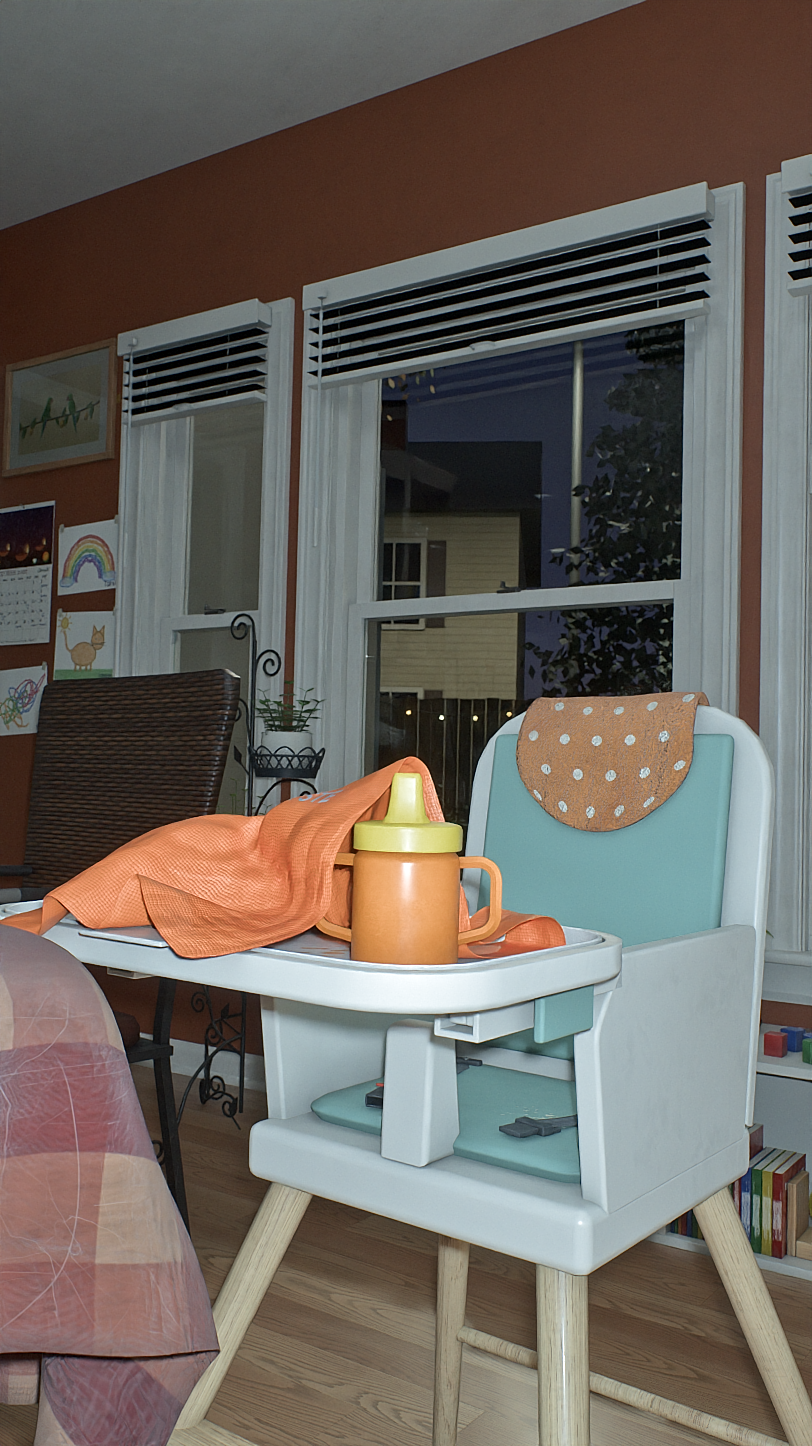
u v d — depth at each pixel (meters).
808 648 2.552
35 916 0.857
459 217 3.089
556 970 0.742
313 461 3.298
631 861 1.222
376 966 0.685
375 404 3.321
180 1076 3.416
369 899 0.759
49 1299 0.616
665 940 1.015
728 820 1.182
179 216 3.648
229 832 0.874
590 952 0.776
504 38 2.988
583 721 1.286
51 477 3.916
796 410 2.575
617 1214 0.917
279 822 0.842
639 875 1.214
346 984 0.678
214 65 3.132
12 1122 0.622
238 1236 2.251
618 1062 0.920
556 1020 0.801
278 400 3.375
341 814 0.796
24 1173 0.623
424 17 2.913
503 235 2.899
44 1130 0.630
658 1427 1.621
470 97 3.088
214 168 3.577
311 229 3.359
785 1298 2.038
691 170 2.746
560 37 2.951
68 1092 0.636
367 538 3.309
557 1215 0.896
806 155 2.503
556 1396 0.867
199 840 0.862
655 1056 0.970
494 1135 1.009
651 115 2.807
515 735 1.341
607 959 0.794
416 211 3.164
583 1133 0.908
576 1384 0.871
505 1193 0.929
